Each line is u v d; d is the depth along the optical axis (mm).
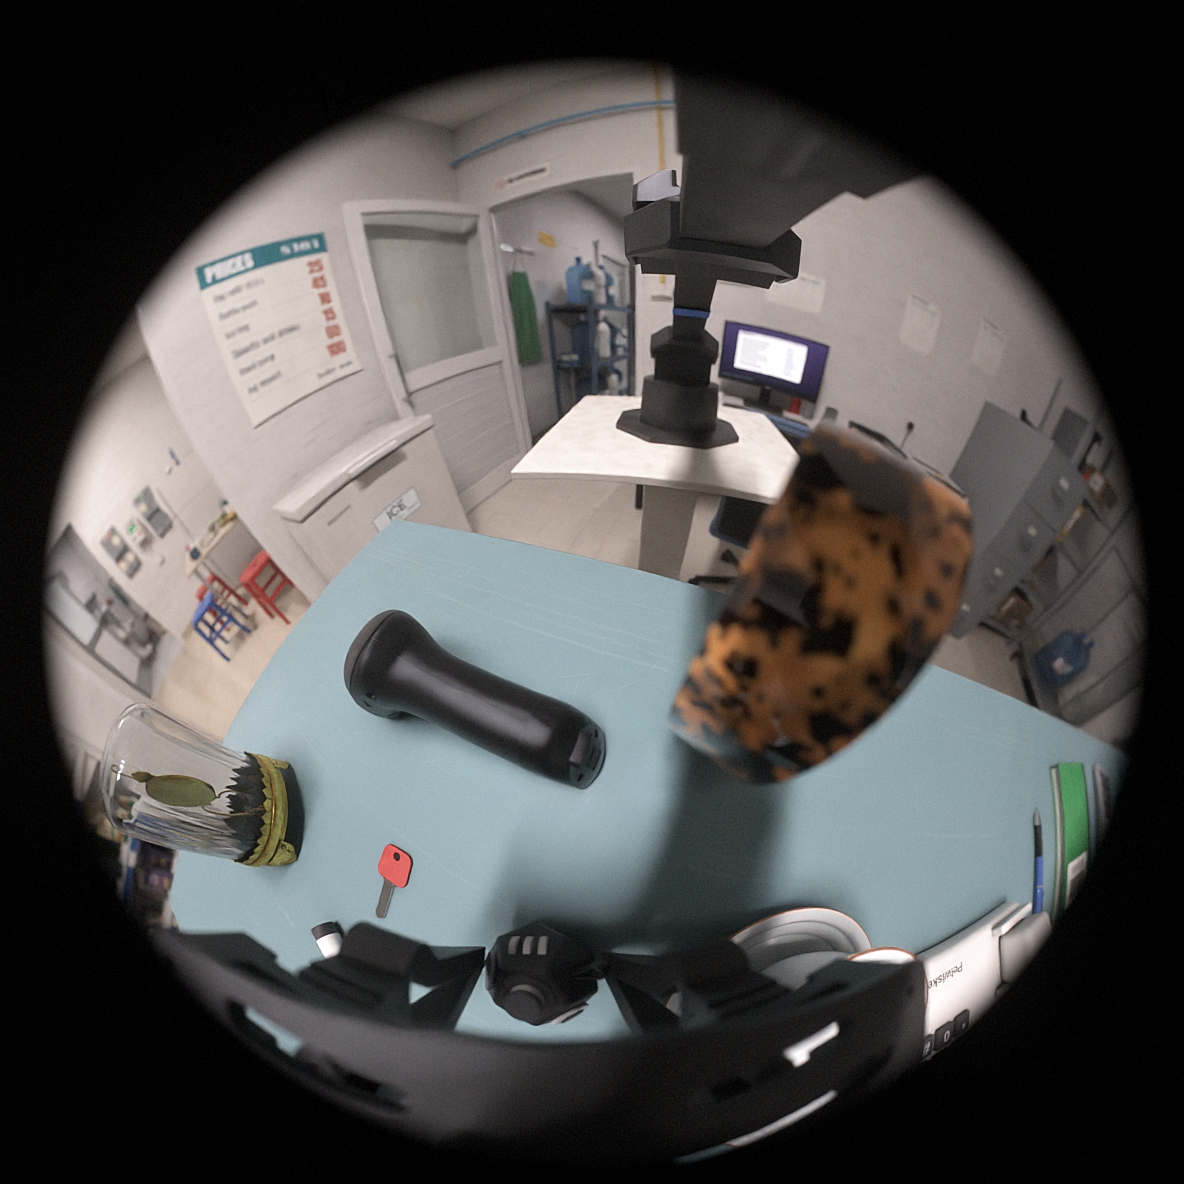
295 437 775
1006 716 110
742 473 330
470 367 1357
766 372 1039
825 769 135
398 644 121
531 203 956
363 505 900
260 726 155
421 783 144
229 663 1218
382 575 257
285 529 889
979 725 118
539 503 1927
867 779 125
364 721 167
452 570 252
